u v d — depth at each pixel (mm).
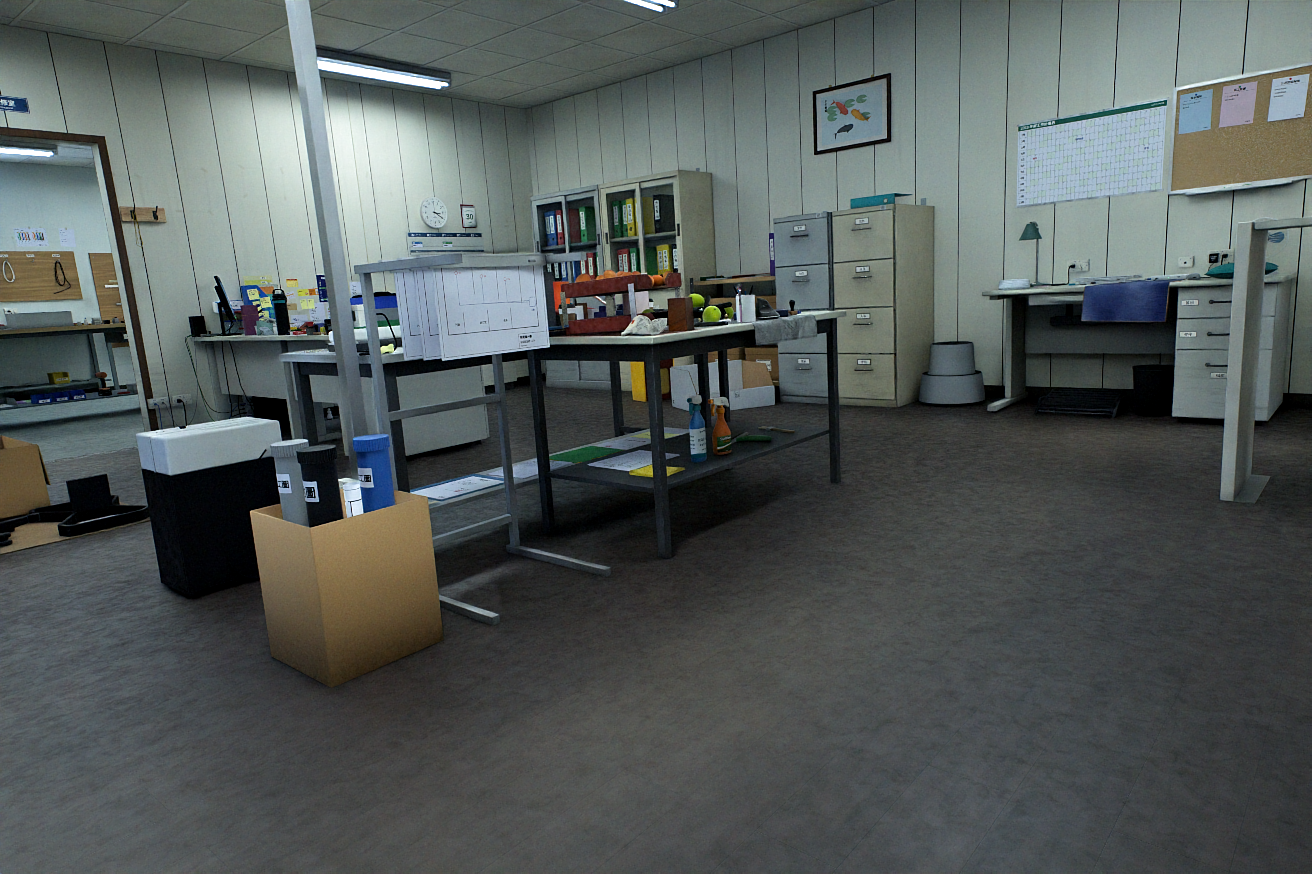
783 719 1728
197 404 6162
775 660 1995
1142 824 1357
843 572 2551
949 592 2345
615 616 2323
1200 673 1823
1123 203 5030
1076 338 5192
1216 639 1976
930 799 1445
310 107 2542
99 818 1562
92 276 10244
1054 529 2836
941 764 1543
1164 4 4747
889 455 4121
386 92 7126
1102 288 4543
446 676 2026
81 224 10131
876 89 5883
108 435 6643
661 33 6066
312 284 6746
